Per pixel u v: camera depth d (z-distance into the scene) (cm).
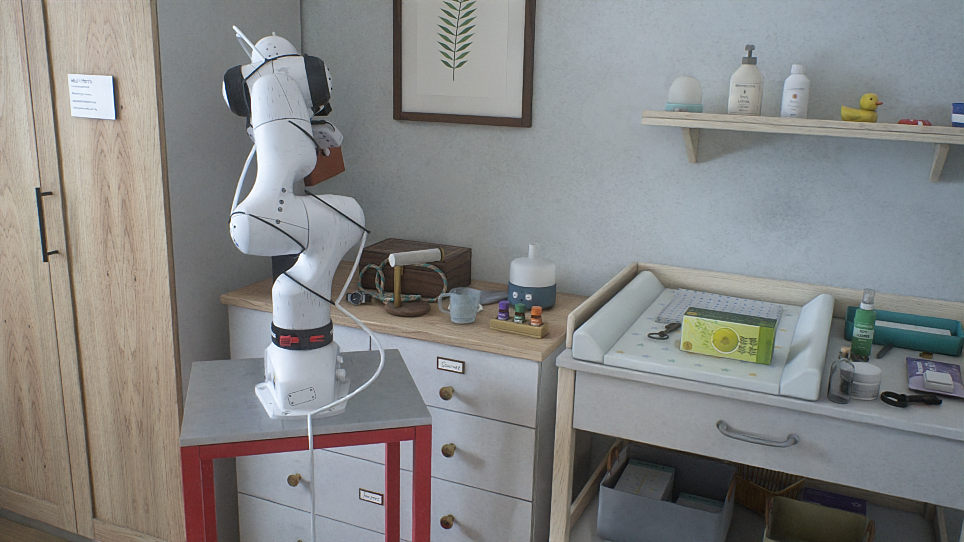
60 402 241.3
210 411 157.5
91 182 218.2
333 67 249.5
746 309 198.2
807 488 203.5
